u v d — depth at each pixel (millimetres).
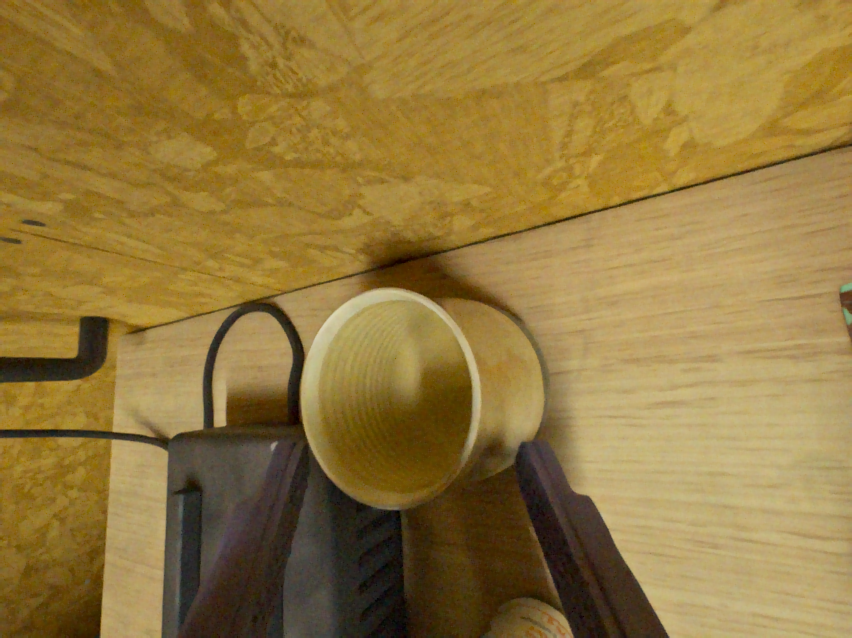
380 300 132
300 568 169
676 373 156
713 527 146
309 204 158
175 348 355
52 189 136
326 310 261
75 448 742
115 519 381
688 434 152
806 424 136
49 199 142
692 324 155
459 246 219
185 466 222
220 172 132
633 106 113
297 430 199
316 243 200
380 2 77
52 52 84
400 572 202
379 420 178
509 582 182
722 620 142
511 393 126
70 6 75
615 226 173
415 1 78
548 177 150
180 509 200
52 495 705
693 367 154
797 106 118
